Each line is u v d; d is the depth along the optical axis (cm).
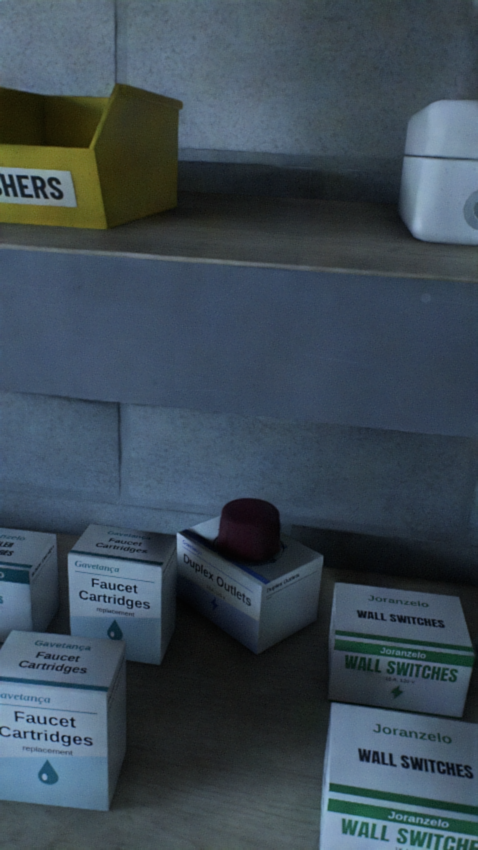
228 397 33.3
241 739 61.3
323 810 51.5
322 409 32.8
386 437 81.4
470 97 68.3
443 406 31.9
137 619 67.9
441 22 66.5
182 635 73.8
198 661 70.2
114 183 40.2
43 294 33.0
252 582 69.5
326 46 68.6
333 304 31.1
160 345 33.0
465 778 49.8
